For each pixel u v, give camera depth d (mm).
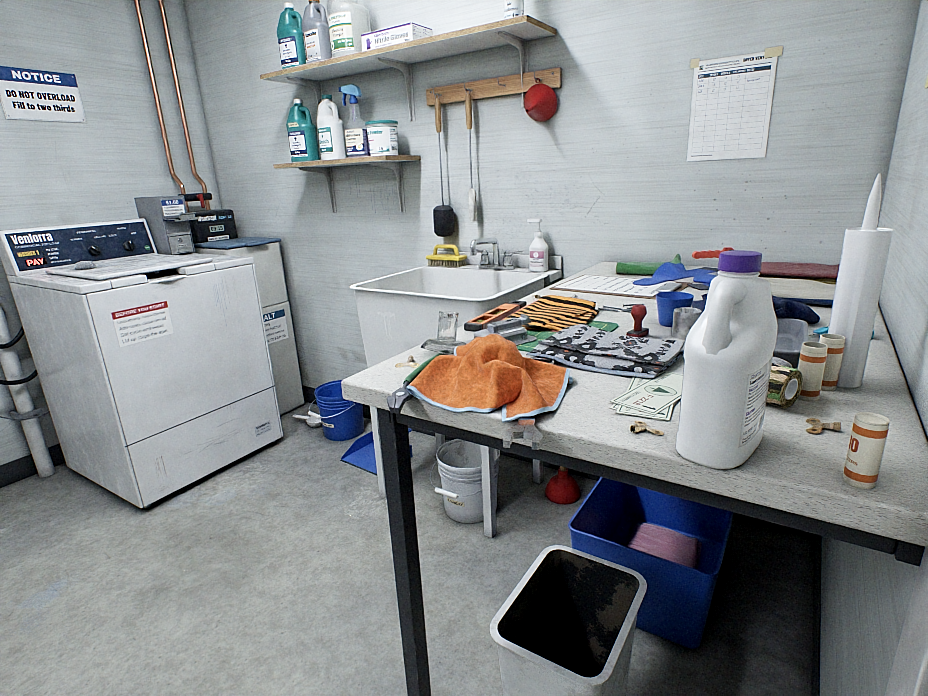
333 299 2712
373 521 1968
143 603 1628
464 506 1902
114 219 2556
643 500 1874
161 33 2622
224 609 1590
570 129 1818
